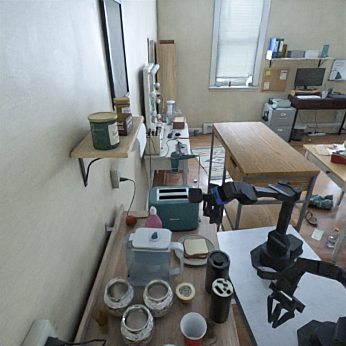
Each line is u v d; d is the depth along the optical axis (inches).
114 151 31.67
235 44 168.72
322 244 91.98
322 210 109.83
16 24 21.06
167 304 33.08
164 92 156.97
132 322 33.39
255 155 70.39
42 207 25.25
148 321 29.78
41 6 24.90
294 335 35.48
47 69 26.11
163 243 34.99
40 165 24.85
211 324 33.72
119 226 51.42
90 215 39.25
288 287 29.96
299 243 48.31
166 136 110.42
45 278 25.87
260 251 47.08
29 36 22.92
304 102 165.76
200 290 38.28
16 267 21.19
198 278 40.18
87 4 37.56
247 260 47.42
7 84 19.99
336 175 80.27
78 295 34.57
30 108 23.13
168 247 35.16
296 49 168.51
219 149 169.50
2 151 19.45
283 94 183.40
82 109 35.73
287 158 68.48
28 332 22.83
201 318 30.43
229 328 33.26
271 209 80.69
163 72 151.09
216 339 32.06
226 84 183.06
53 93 27.39
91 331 33.08
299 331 35.61
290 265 45.86
